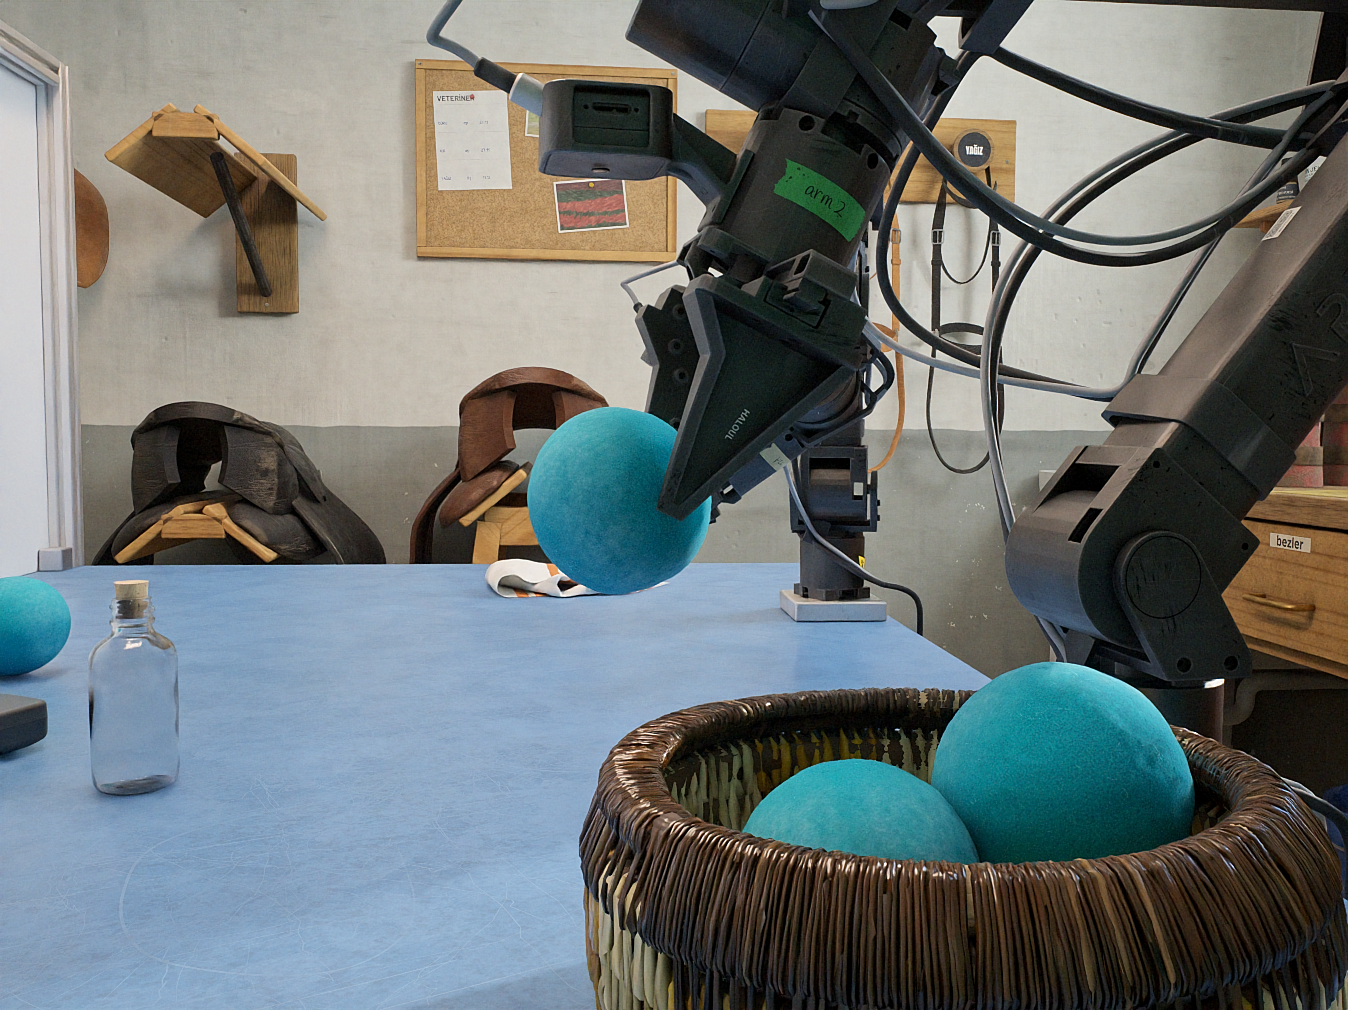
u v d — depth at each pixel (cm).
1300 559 160.0
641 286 241.7
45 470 138.9
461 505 186.8
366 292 235.8
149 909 41.6
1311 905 25.0
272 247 230.7
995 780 30.7
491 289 238.5
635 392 243.0
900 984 22.6
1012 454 252.7
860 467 102.3
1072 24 248.0
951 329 246.0
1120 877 23.6
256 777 57.3
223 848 47.7
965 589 253.5
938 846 29.2
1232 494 45.1
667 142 40.8
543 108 40.7
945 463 243.9
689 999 25.4
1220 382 44.9
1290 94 51.9
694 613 108.8
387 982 36.3
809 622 104.1
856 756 41.0
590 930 29.6
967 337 249.9
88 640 93.5
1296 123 52.2
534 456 241.5
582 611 109.6
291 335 234.8
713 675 81.6
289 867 45.7
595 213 238.0
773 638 96.1
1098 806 29.5
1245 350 45.0
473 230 235.7
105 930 39.9
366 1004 34.9
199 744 63.2
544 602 115.1
